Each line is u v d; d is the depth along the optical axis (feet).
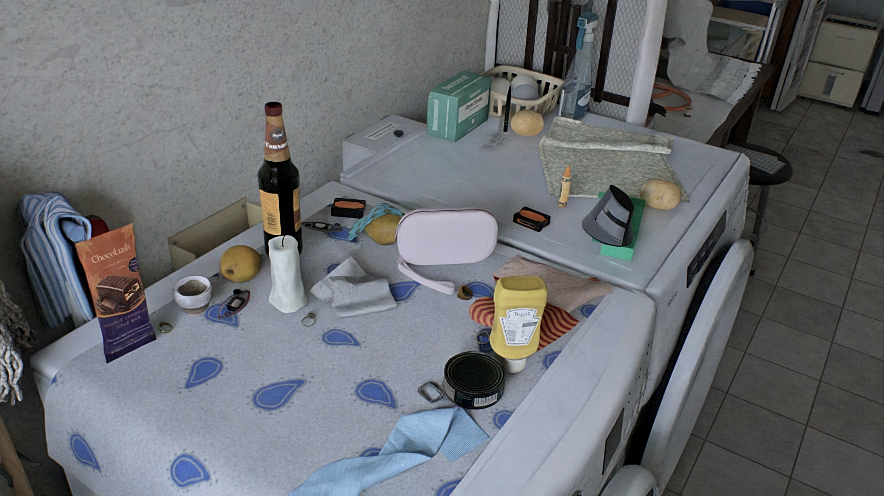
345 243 4.445
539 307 3.381
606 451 3.461
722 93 8.895
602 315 4.014
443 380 3.508
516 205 4.996
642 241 4.696
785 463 7.402
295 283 3.818
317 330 3.766
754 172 9.443
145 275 4.581
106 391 3.341
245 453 3.075
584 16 5.767
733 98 8.718
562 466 3.134
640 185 5.296
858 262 10.576
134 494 3.220
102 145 4.015
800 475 7.285
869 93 15.222
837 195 12.268
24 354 4.035
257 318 3.807
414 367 3.575
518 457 3.164
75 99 3.790
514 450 3.195
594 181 5.310
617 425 3.545
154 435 3.157
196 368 3.486
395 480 3.011
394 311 3.924
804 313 9.502
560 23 6.195
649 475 4.045
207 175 4.743
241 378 3.454
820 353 8.852
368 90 5.918
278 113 3.819
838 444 7.651
